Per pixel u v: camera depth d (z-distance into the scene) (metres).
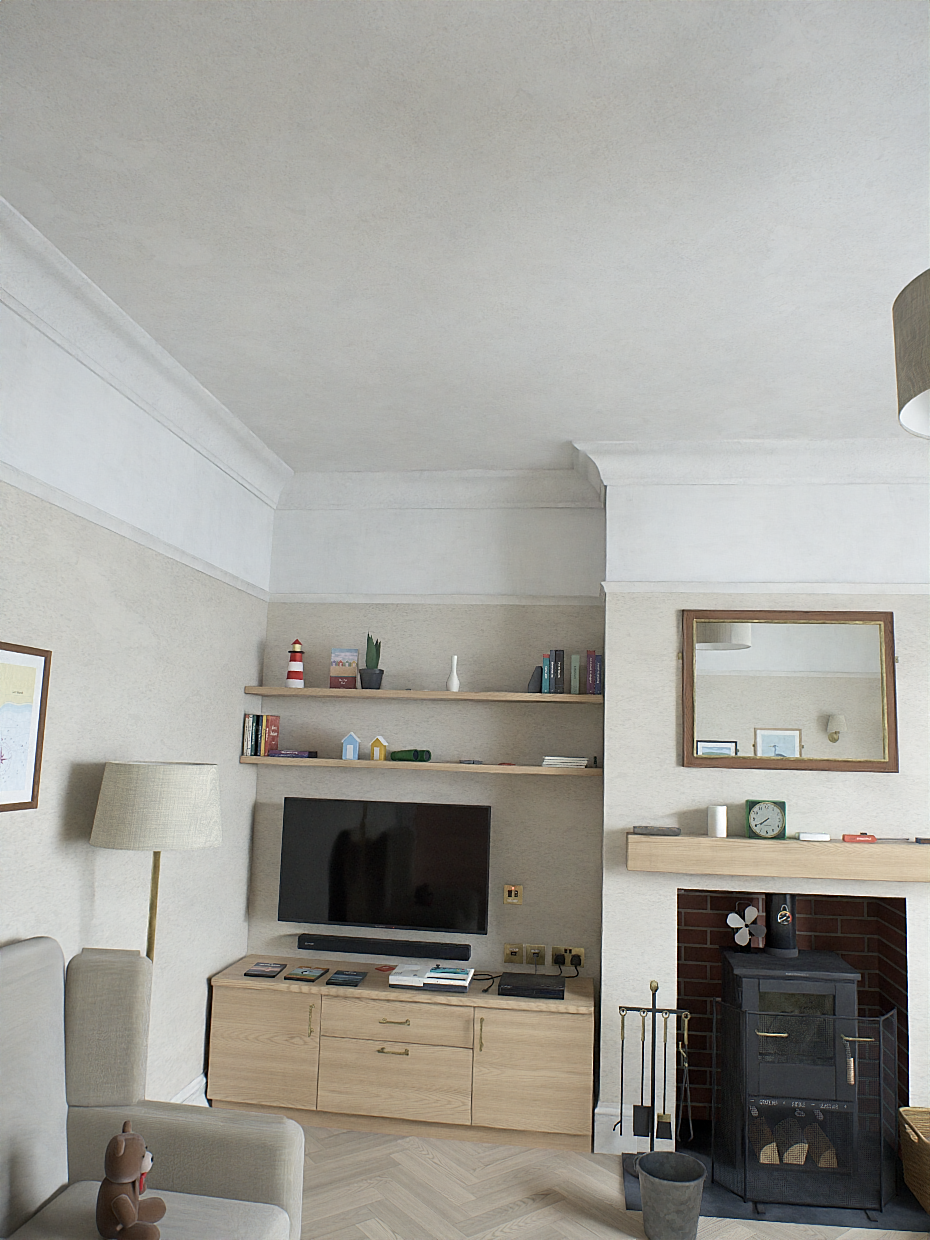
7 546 2.341
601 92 1.683
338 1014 3.517
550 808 3.956
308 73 1.655
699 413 3.313
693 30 1.520
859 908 3.710
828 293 2.401
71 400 2.624
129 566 2.982
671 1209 2.706
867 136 1.769
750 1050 3.244
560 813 3.946
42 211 2.122
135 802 2.528
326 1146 3.346
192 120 1.792
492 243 2.224
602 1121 3.381
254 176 1.976
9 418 2.338
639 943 3.477
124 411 2.932
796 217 2.060
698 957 3.772
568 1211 2.918
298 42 1.578
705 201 2.016
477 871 3.809
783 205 2.016
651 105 1.712
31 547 2.445
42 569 2.497
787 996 3.598
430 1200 2.966
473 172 1.942
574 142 1.831
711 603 3.638
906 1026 3.314
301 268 2.370
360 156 1.898
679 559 3.684
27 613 2.431
